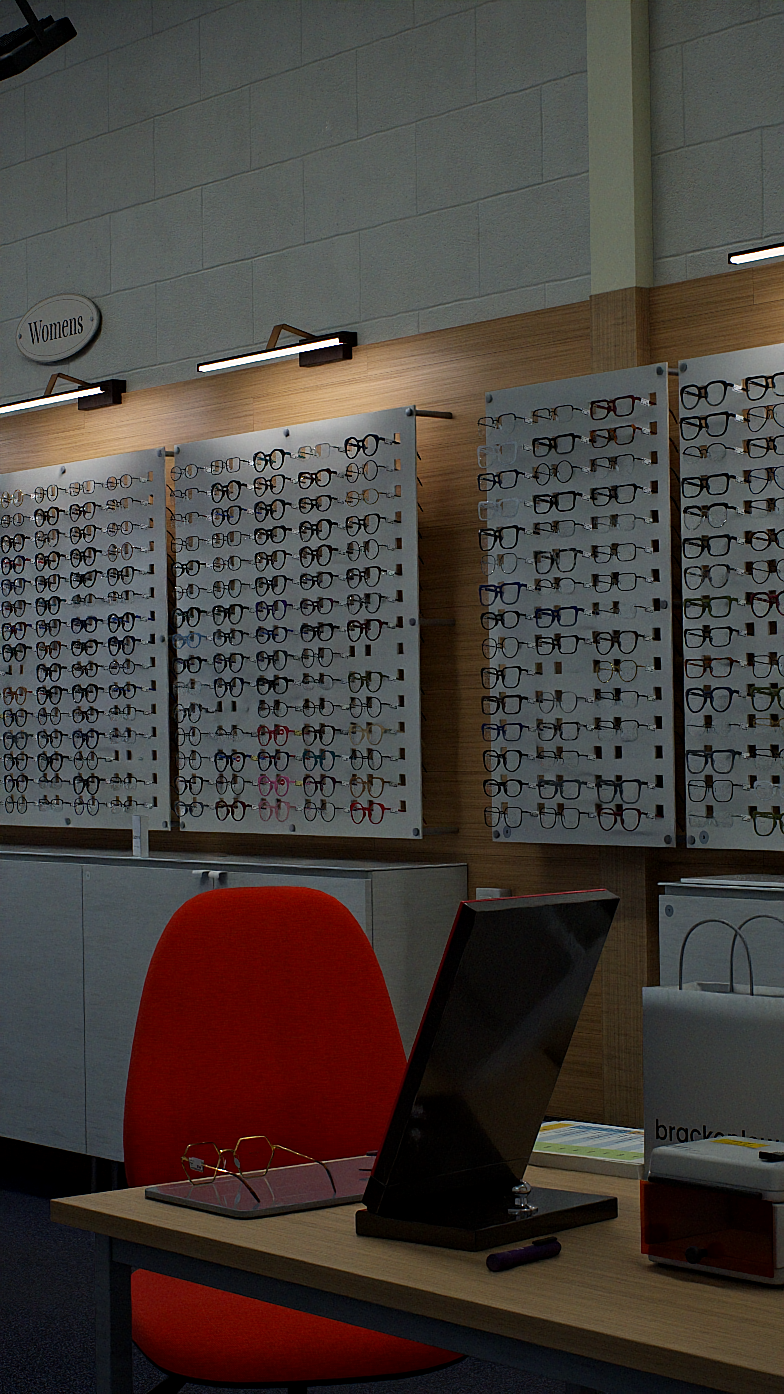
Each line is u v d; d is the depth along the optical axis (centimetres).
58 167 765.8
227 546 676.6
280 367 679.0
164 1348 354.4
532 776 585.4
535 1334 234.9
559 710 578.5
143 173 731.3
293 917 407.0
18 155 783.1
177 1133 395.7
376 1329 258.9
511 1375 517.0
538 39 604.7
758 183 551.7
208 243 707.0
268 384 683.1
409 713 619.7
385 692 626.7
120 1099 682.9
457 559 624.7
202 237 709.2
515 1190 274.5
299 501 642.9
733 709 538.7
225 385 698.0
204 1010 401.1
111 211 744.0
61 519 738.8
